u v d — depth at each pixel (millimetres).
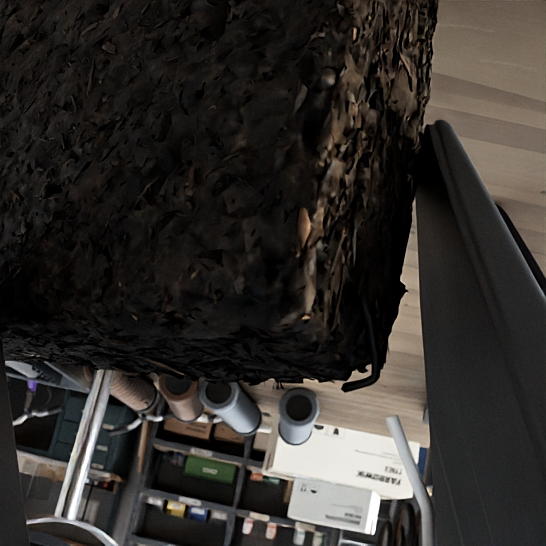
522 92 161
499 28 143
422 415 552
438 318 88
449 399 87
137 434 5801
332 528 5149
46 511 5582
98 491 5653
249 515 5175
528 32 142
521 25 141
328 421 673
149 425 5418
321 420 676
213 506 5195
